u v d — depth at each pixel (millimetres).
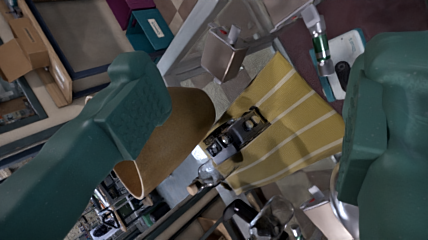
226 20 1406
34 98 1496
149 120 92
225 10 1380
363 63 59
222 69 264
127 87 84
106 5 1999
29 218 53
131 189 313
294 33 684
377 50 54
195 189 298
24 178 58
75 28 1789
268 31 1238
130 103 81
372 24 543
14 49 1396
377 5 521
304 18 188
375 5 524
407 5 487
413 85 51
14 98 5200
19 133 1406
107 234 3382
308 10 184
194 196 1944
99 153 72
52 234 58
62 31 1728
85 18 1858
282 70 238
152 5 1818
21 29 1284
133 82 86
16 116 5412
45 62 1403
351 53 374
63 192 61
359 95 52
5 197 55
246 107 300
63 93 1560
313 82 707
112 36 1944
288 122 261
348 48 374
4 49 1394
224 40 246
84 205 67
